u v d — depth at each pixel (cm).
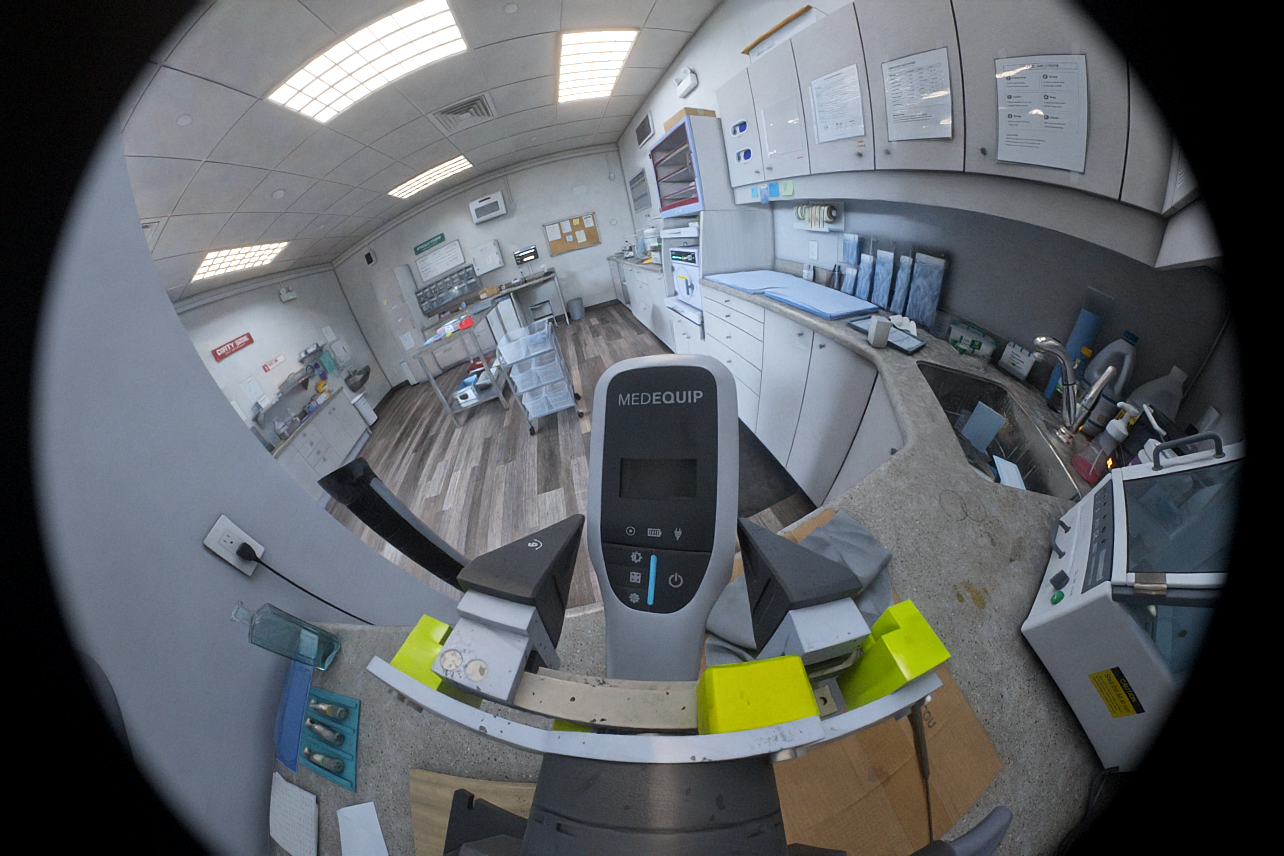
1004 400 34.9
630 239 416.9
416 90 63.2
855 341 65.4
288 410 166.3
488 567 6.8
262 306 122.3
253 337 114.6
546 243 383.4
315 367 222.5
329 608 28.0
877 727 9.0
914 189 37.3
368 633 22.3
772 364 117.2
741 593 25.1
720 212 128.6
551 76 106.9
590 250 411.9
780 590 6.3
